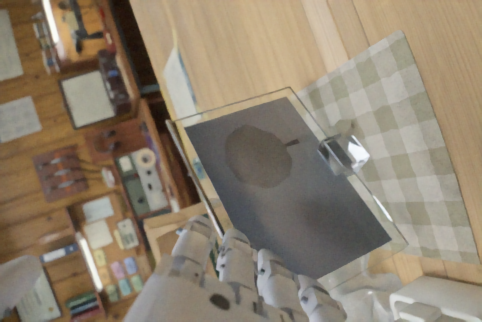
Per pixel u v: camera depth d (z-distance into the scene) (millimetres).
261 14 363
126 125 2930
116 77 2631
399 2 211
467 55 182
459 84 193
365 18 241
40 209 2805
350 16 253
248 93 453
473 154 199
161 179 2817
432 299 223
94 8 3083
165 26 707
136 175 2682
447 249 237
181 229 152
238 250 148
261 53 389
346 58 271
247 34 405
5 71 2828
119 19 3178
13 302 104
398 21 217
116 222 2725
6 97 2814
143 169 2789
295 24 316
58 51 2967
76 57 3026
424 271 266
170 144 2513
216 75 536
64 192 2862
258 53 395
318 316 134
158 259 800
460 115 199
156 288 90
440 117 212
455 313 200
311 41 303
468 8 172
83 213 2892
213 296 92
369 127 271
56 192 2843
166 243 622
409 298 238
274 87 387
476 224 210
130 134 2931
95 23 3108
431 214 242
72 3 2606
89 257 2703
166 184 2670
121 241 2956
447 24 187
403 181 257
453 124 205
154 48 860
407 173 251
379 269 319
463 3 174
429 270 261
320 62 302
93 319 2831
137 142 2941
